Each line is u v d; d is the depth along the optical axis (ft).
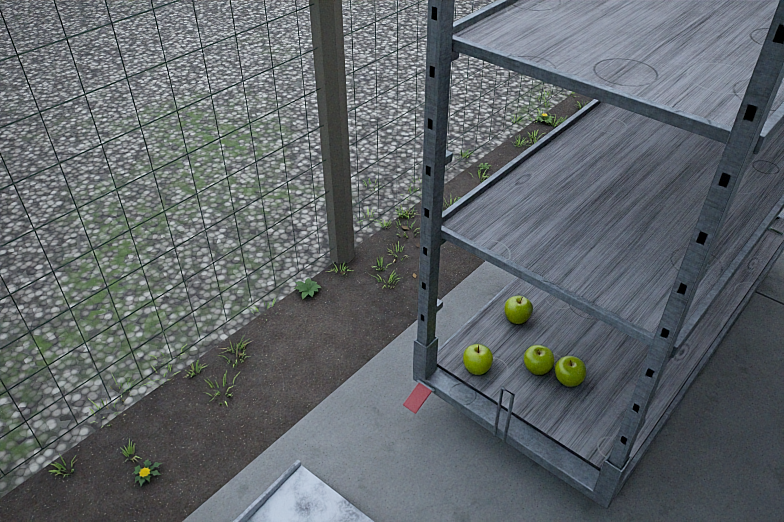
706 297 4.274
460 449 5.919
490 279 7.558
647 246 4.723
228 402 6.327
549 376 5.722
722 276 4.419
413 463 5.819
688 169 5.440
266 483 5.686
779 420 6.122
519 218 4.973
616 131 5.891
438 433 6.045
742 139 2.967
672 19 4.150
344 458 5.860
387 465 5.806
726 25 4.075
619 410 5.455
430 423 6.125
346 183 7.101
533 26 4.085
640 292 4.378
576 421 5.379
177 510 5.518
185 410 6.262
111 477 5.748
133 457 5.818
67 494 5.632
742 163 3.021
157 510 5.519
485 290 7.425
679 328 3.797
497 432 5.418
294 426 6.111
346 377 6.539
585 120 6.037
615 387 5.629
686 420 6.129
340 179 7.021
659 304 4.294
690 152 5.629
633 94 3.429
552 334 6.081
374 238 8.128
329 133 6.647
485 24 4.113
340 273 7.663
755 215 4.980
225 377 6.473
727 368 6.578
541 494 5.592
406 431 6.063
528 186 5.278
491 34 4.001
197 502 5.570
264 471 5.771
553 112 10.389
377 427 6.097
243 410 6.257
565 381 5.523
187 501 5.577
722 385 6.424
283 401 6.331
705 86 3.488
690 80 3.540
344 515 5.255
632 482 5.668
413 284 7.518
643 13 4.225
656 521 5.409
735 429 6.053
